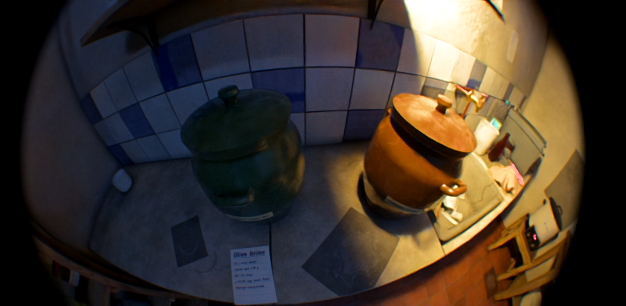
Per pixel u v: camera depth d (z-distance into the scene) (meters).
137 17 0.162
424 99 0.275
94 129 0.364
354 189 0.485
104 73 0.248
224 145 0.194
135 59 0.273
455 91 0.478
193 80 0.382
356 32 0.343
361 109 0.539
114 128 0.405
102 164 0.420
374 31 0.339
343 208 0.441
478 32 0.268
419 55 0.383
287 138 0.273
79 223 0.207
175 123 0.471
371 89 0.476
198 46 0.318
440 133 0.201
